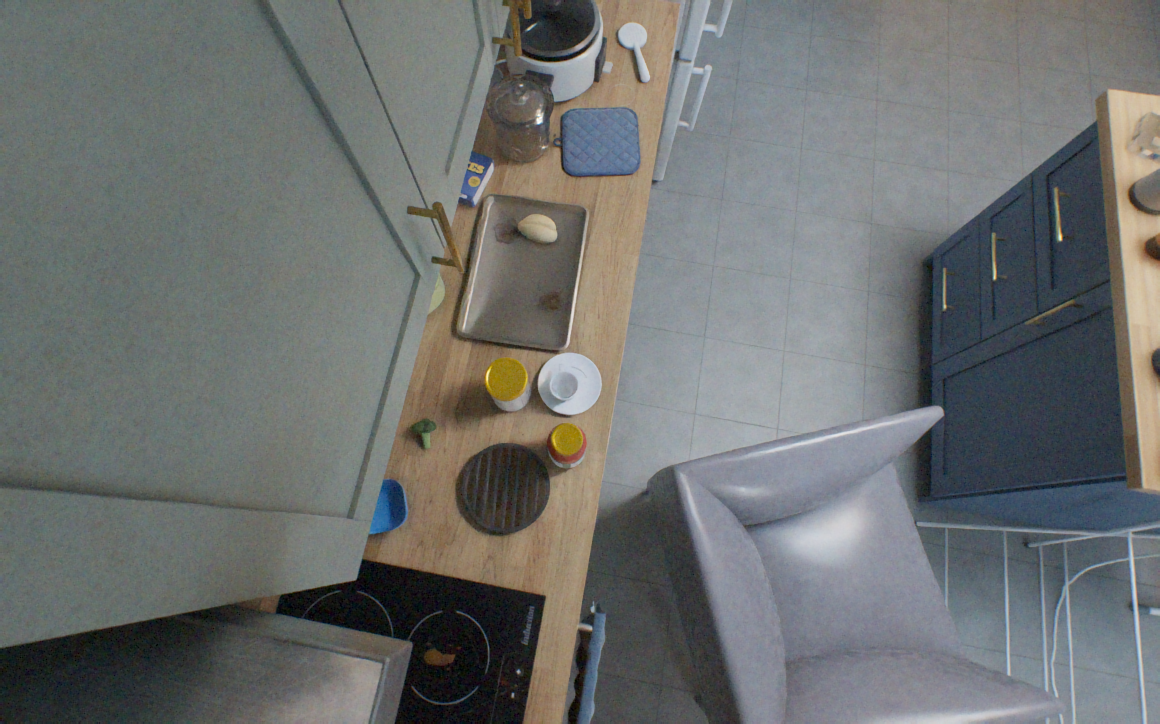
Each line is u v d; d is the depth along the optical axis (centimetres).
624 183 145.6
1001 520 209.6
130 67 29.8
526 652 115.3
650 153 148.0
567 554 120.9
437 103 74.8
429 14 67.1
